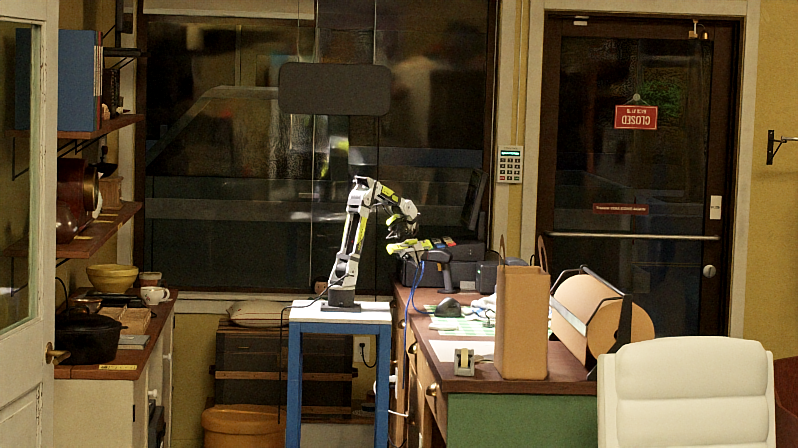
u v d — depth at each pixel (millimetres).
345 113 7338
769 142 7587
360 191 5797
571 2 7452
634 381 4068
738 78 7553
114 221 5766
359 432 7160
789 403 7668
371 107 7343
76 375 4862
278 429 6633
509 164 7474
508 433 4667
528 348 4646
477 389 4628
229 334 7004
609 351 4669
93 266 6536
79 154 6649
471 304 5864
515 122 7501
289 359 5574
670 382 4084
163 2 7386
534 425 4670
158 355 6073
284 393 7045
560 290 5255
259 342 7017
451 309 5774
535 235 7557
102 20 7329
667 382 4082
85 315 5005
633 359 4068
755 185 7606
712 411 4119
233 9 7410
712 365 4113
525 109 7498
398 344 6626
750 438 4165
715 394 4138
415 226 6046
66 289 5913
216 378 7012
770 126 7584
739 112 7568
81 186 5356
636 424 4064
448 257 6383
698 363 4101
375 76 7331
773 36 7546
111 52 6587
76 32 4804
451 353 5050
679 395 4106
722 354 4126
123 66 7027
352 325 5571
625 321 4664
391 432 7001
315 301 5760
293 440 5600
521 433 4669
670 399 4106
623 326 4665
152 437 5604
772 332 7678
